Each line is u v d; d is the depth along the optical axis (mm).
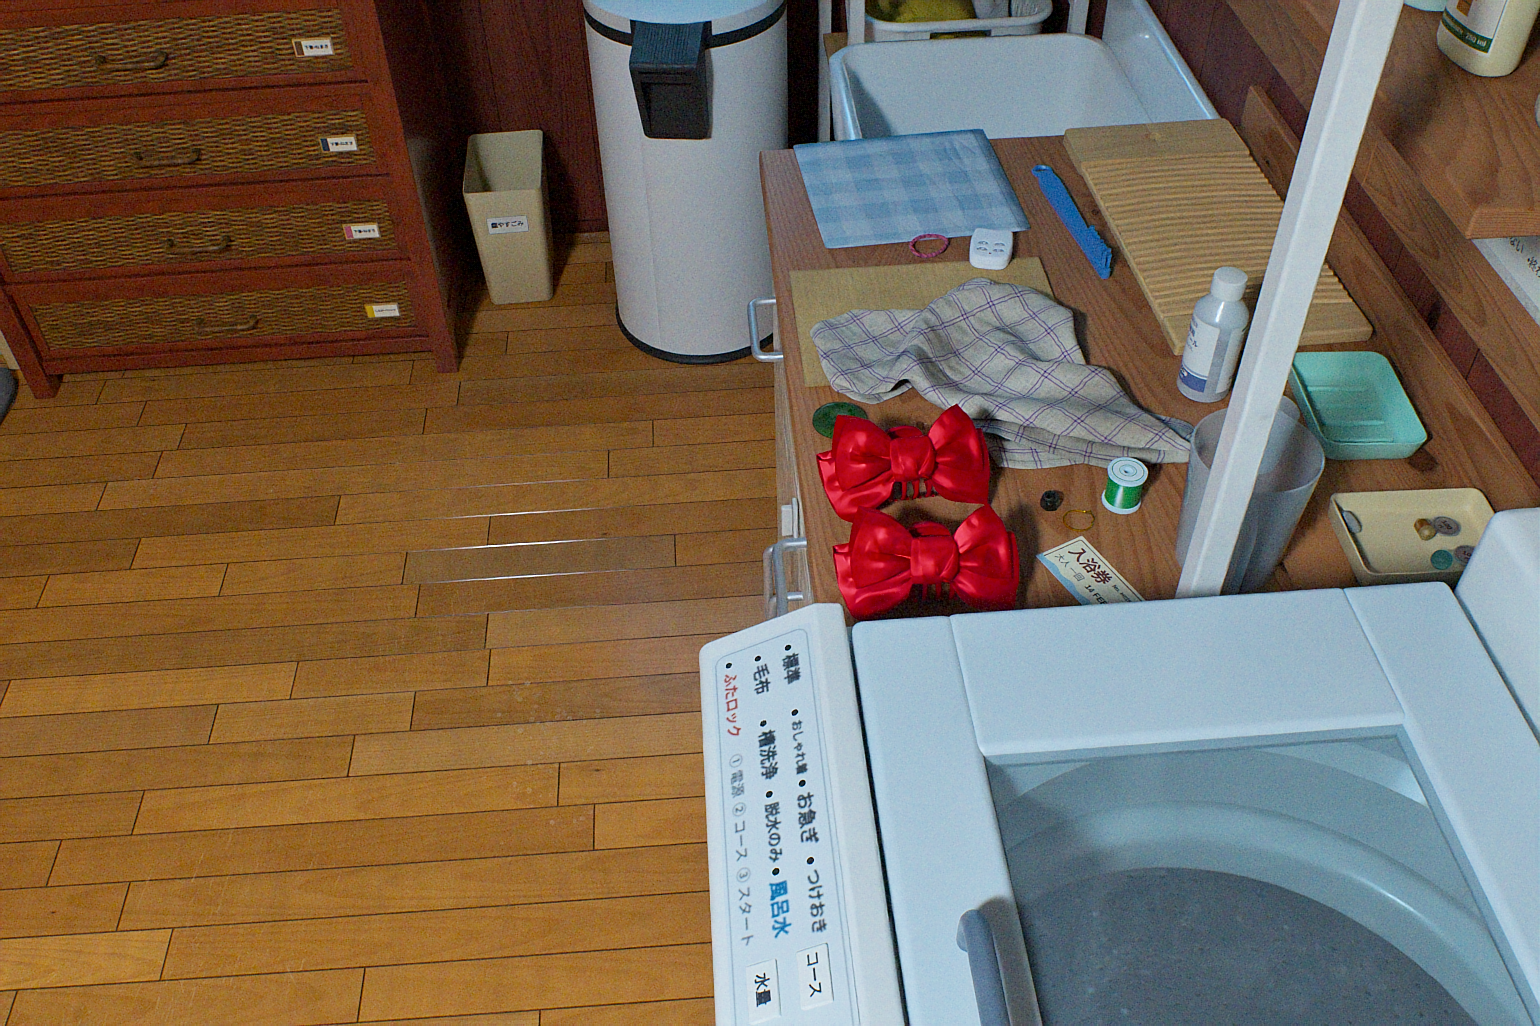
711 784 761
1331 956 904
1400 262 1242
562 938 1769
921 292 1324
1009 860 805
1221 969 979
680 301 2528
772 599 1436
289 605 2197
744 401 2540
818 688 769
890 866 691
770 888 698
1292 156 1420
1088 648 787
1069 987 1027
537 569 2244
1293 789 792
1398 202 1219
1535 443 1053
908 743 742
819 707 760
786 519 1404
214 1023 1693
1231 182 1441
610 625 2153
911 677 774
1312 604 807
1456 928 769
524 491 2378
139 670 2106
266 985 1729
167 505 2371
